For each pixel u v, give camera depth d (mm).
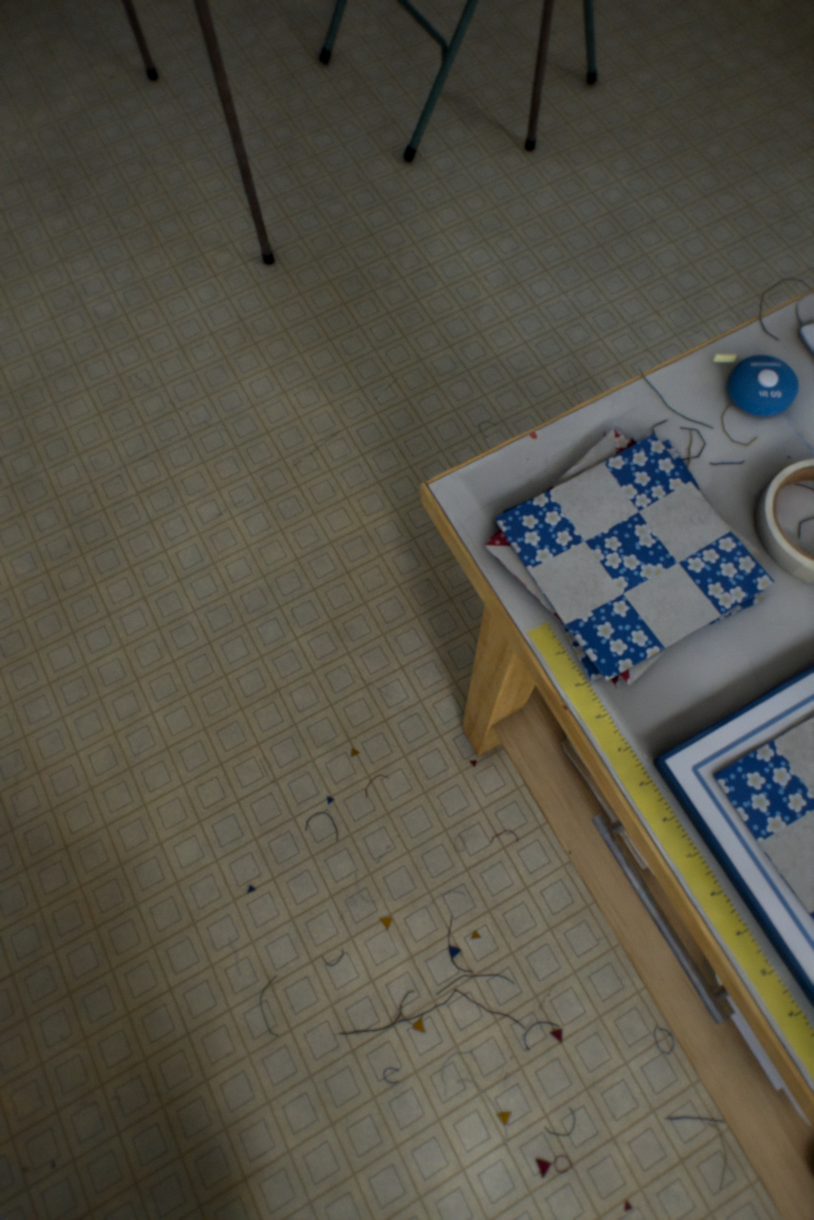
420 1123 1096
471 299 1600
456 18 1902
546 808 979
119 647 1354
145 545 1422
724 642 496
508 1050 1125
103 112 1817
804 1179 837
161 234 1682
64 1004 1160
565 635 500
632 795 464
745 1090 867
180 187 1728
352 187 1716
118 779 1274
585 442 550
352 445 1485
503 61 1845
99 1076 1126
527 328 1571
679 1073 1109
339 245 1659
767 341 576
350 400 1521
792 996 425
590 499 521
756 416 554
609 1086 1106
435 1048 1128
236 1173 1080
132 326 1597
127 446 1496
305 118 1794
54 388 1548
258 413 1516
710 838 443
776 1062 431
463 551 524
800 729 461
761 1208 1052
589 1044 1125
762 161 1714
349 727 1295
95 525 1438
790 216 1657
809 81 1798
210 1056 1131
